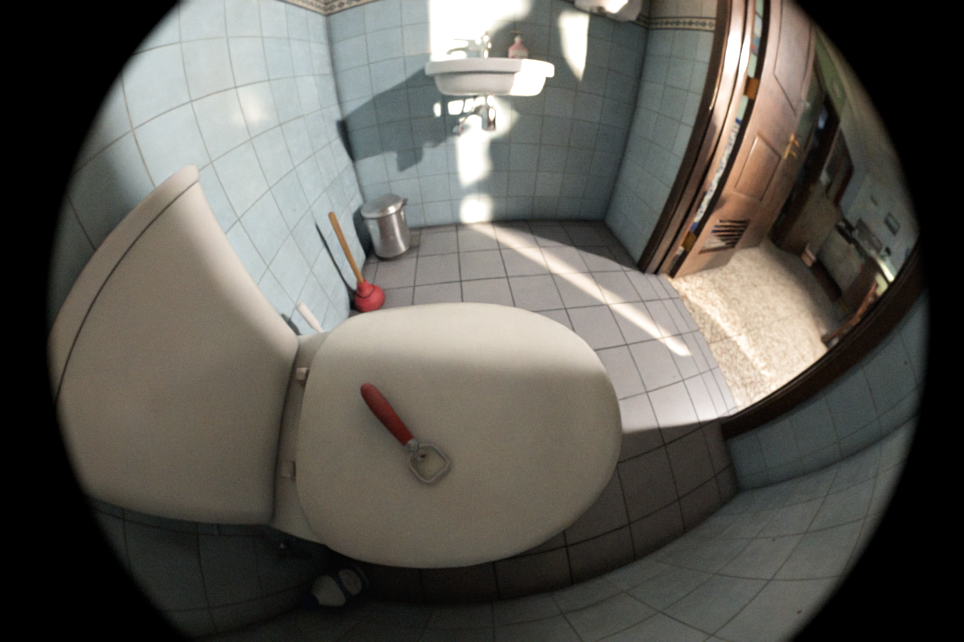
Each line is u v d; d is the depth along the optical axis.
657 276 1.097
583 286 1.033
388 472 0.230
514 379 0.303
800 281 1.284
